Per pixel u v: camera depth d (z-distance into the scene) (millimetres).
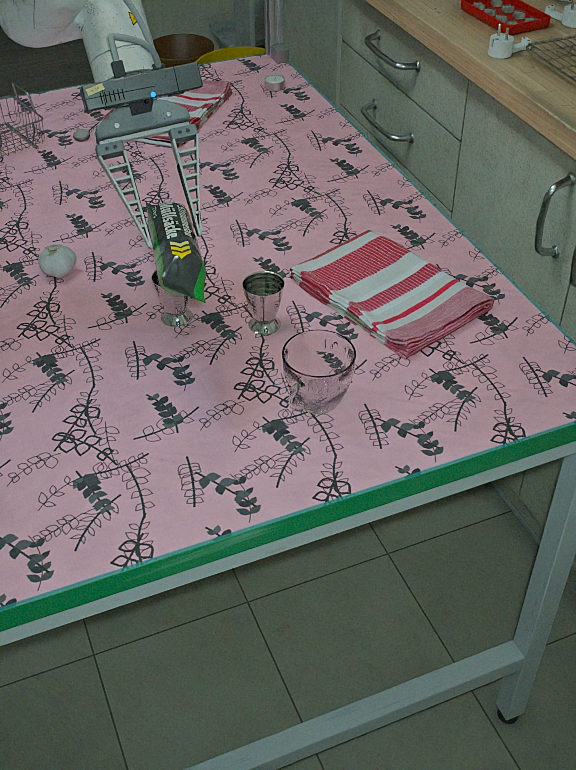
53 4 942
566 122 1293
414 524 1928
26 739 1582
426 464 1028
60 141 1591
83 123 1640
